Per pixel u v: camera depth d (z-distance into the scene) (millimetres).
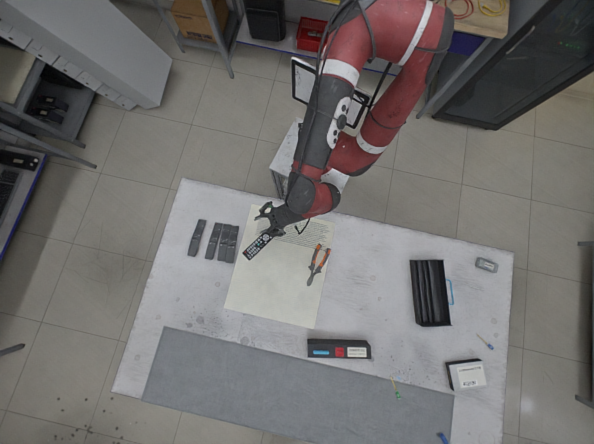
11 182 1583
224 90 1936
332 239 981
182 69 1963
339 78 435
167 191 1779
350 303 938
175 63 1972
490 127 1832
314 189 512
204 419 1521
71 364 1561
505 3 1154
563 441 1542
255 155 1843
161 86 1786
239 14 1952
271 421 858
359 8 397
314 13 1806
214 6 1684
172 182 1791
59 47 1329
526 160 1884
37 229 1709
